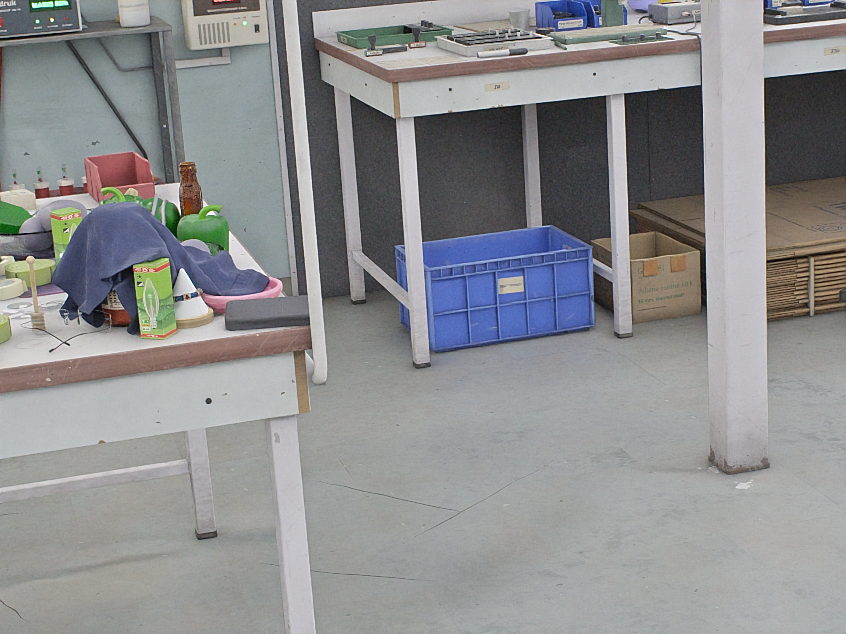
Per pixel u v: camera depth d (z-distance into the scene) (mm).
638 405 4314
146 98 5211
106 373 2356
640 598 3247
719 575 3322
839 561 3347
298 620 2560
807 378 4430
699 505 3664
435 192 5538
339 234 5484
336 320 5258
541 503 3733
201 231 2734
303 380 2449
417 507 3758
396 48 4822
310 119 5366
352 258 5375
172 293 2418
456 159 5529
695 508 3650
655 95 5663
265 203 5393
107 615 3329
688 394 4370
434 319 4831
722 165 3636
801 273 4922
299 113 2316
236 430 4331
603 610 3208
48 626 3299
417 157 5492
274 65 5287
